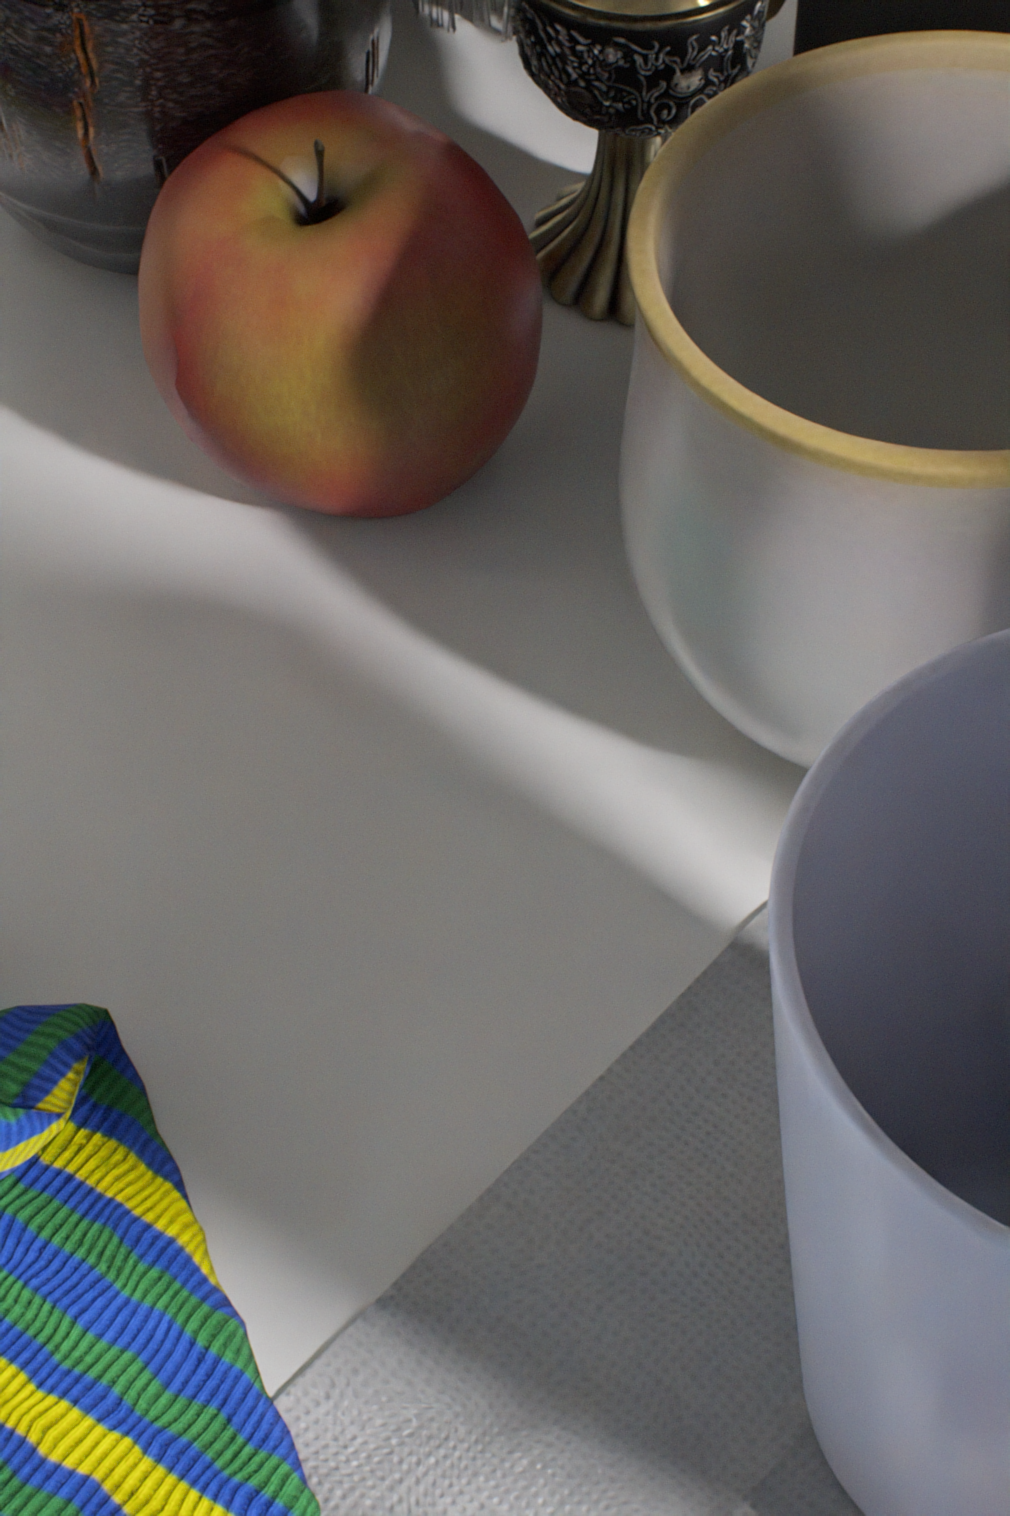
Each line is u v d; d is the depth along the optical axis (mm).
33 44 427
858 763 291
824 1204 284
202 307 409
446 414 414
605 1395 357
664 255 370
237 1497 346
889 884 313
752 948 398
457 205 410
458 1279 368
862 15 485
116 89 431
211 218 410
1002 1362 275
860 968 319
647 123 437
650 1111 383
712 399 347
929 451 337
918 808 307
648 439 374
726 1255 369
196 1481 348
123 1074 384
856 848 301
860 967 319
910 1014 336
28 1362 359
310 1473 353
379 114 419
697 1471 351
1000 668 297
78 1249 368
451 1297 367
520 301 418
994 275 416
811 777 285
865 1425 319
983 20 476
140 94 431
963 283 419
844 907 306
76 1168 375
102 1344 360
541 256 477
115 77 429
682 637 385
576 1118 382
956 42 386
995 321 422
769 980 395
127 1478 349
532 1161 378
